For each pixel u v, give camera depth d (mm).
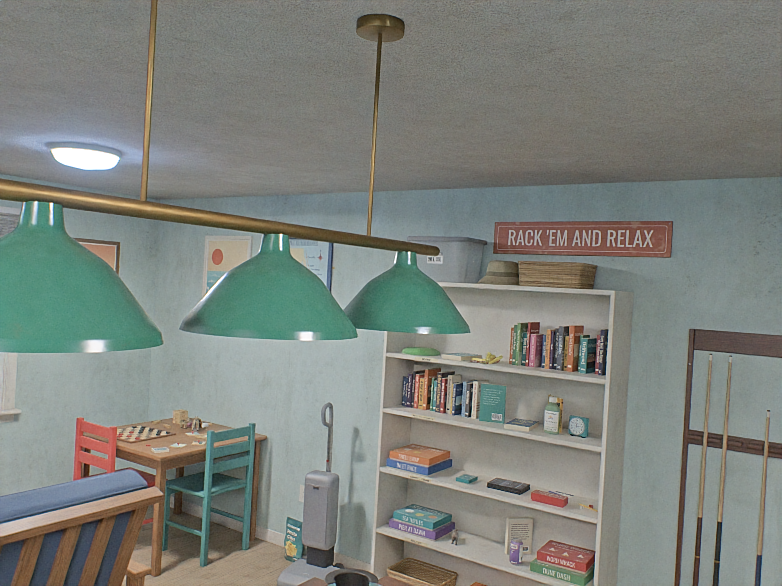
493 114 2346
